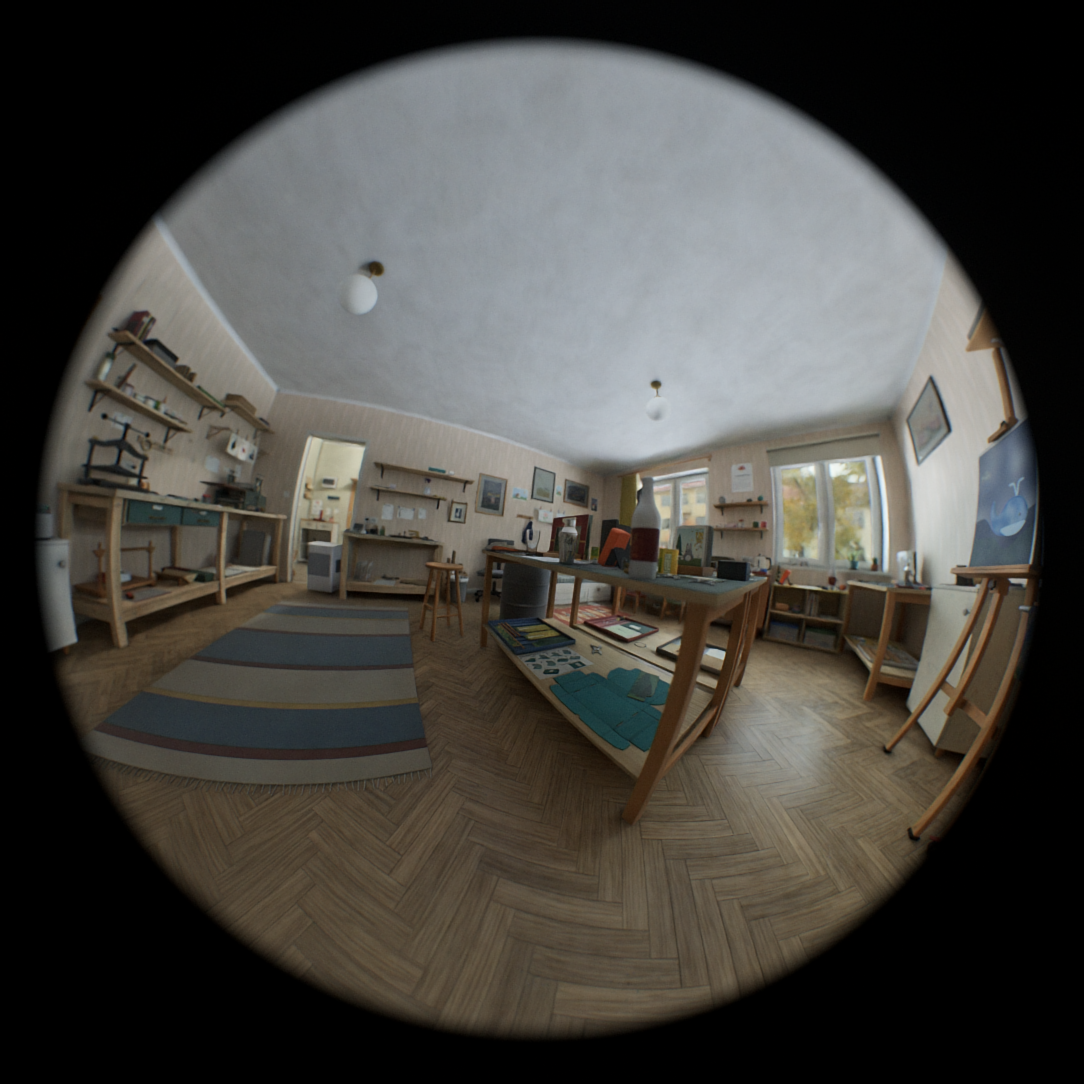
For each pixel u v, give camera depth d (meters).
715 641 1.821
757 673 1.125
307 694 0.622
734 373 1.354
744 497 2.331
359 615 1.637
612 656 1.193
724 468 2.573
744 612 0.688
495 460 3.427
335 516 3.626
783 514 2.005
